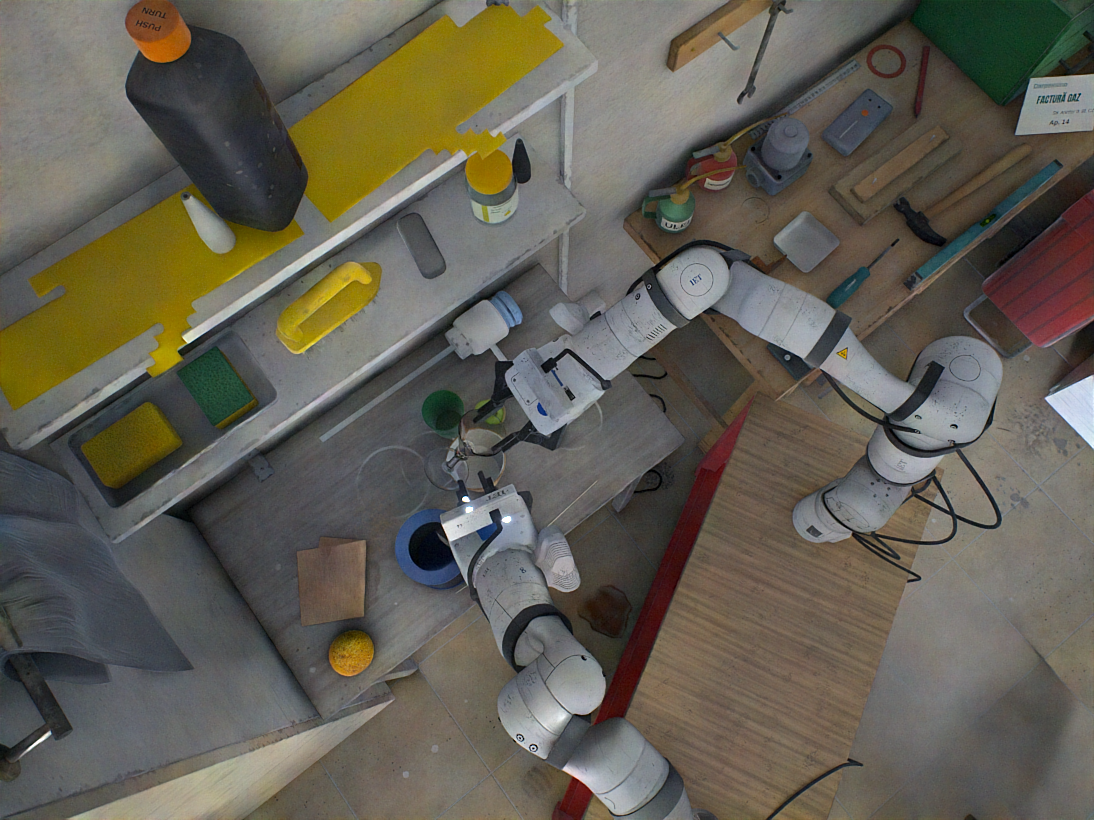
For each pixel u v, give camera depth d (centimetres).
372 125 86.6
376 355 114.1
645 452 156.5
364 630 148.1
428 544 151.1
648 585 233.4
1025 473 241.8
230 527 152.8
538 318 163.6
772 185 172.9
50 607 75.7
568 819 199.5
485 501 95.3
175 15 61.5
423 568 150.0
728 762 152.6
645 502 239.6
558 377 106.8
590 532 237.3
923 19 184.1
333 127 86.6
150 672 103.5
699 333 253.1
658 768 80.1
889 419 112.6
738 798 151.0
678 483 241.0
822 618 159.3
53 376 79.5
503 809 218.4
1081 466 242.4
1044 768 221.2
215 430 111.0
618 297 227.2
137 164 82.3
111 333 80.5
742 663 157.1
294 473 155.5
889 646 229.2
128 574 117.3
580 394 110.7
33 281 82.0
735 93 164.9
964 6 173.7
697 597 160.3
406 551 137.5
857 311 169.3
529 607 85.5
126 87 65.8
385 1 86.0
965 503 239.5
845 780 220.3
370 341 114.6
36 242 82.2
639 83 135.7
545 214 119.7
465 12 90.6
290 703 142.2
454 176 121.3
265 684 137.4
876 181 172.7
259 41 79.8
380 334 114.9
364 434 157.4
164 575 129.3
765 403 170.4
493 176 110.2
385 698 209.1
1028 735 223.3
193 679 113.4
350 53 88.7
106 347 80.2
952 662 228.1
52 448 110.7
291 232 83.4
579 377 105.9
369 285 112.9
